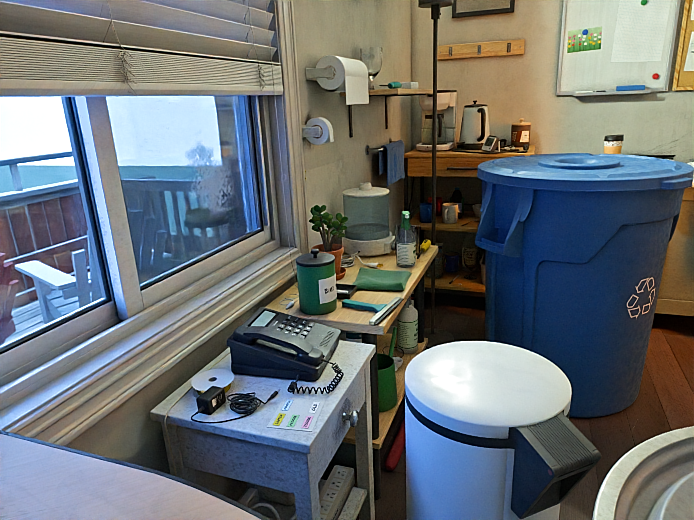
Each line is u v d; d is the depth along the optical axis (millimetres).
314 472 906
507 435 808
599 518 426
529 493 798
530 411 828
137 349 937
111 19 836
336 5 1733
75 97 882
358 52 1970
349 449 1530
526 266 1657
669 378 1986
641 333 1695
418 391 903
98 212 945
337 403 962
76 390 812
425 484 917
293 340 1047
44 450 550
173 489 486
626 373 1723
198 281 1196
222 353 1173
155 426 1008
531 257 1635
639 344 1709
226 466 955
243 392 1009
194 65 1033
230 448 936
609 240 1536
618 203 1481
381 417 1471
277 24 1358
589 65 2481
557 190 1502
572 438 789
